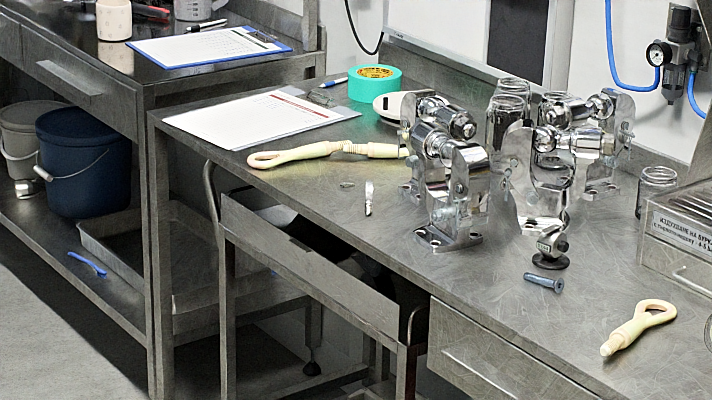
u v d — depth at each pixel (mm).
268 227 2586
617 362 1864
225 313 2817
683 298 2047
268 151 2519
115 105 3111
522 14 2597
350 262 2592
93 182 3822
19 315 3832
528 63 2613
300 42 3297
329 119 2724
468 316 2031
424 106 2322
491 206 2350
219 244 2772
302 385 3253
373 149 2531
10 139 4056
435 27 2820
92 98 3206
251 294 3464
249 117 2723
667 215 2070
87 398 3438
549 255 2129
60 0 3594
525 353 1934
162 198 2813
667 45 2301
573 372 1857
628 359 1872
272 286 3508
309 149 2520
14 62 3559
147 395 3458
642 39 2432
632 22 2443
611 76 2514
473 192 2106
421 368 3220
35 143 4041
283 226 2737
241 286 3436
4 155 4107
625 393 1789
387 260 2165
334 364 3530
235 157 2531
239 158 2527
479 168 2099
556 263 2132
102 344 3693
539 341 1913
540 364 1911
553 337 1924
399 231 2244
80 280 3511
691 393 1793
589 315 1989
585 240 2231
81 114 3944
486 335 1997
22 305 3888
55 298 3933
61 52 3296
